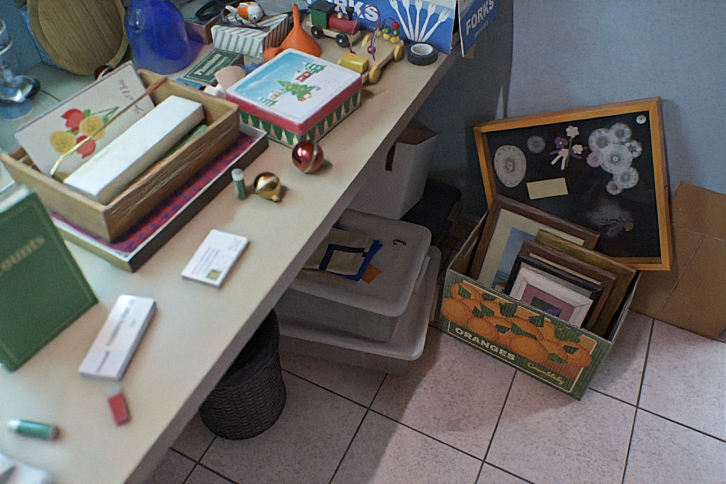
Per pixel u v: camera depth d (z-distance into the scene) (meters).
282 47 1.083
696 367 1.579
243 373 1.206
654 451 1.423
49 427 0.604
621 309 1.509
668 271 1.574
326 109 0.924
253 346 1.474
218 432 1.433
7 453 0.600
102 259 0.778
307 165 0.865
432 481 1.376
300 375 1.568
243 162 0.889
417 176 1.519
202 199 0.832
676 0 1.173
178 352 0.681
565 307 1.475
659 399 1.516
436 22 1.097
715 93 1.259
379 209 1.453
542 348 1.456
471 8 1.101
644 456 1.415
